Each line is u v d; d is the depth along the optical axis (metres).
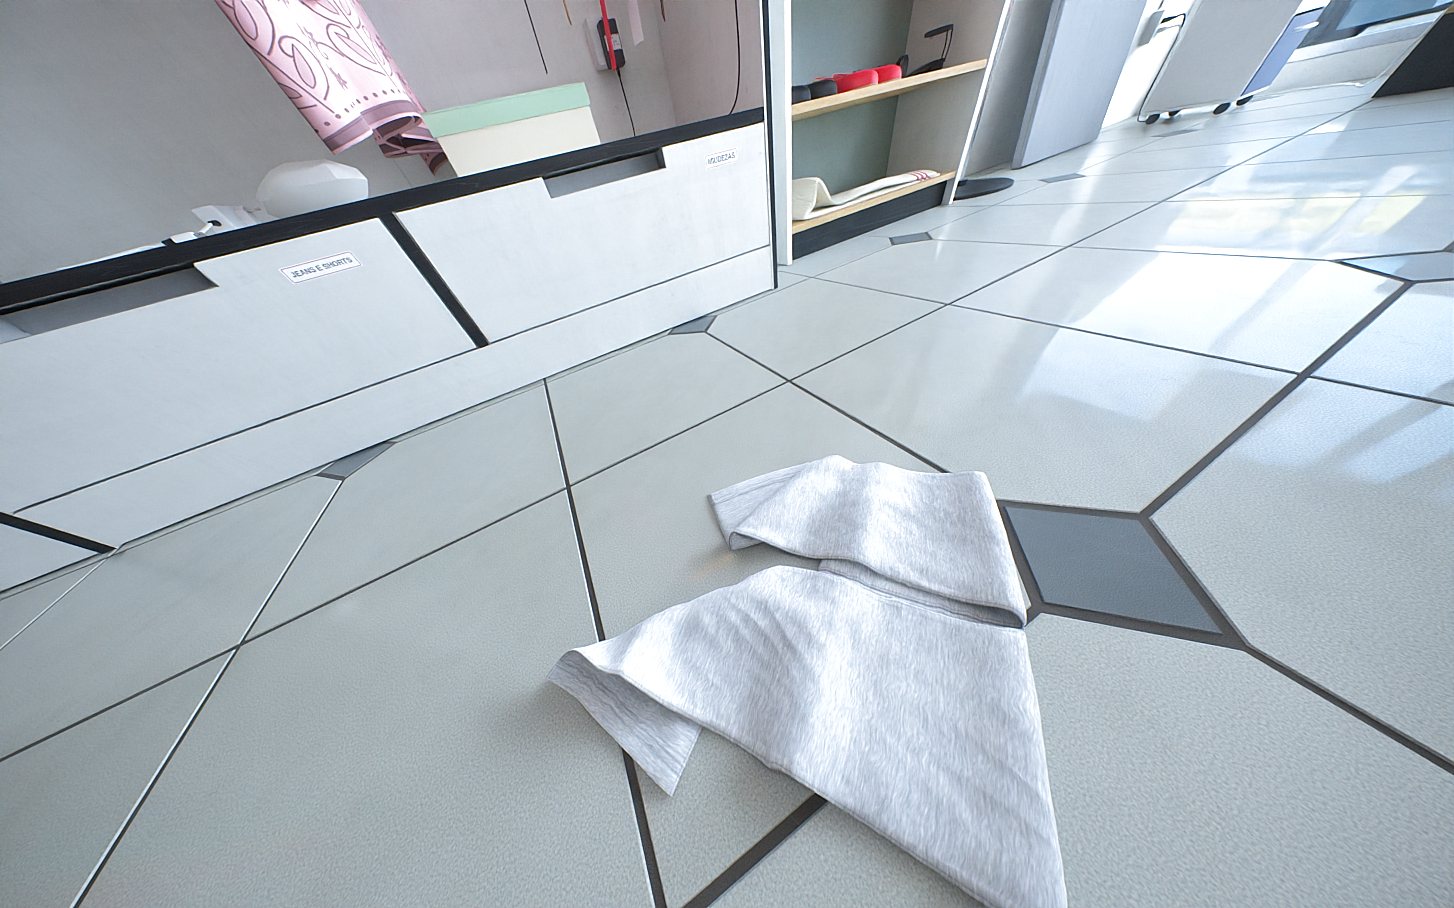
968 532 0.274
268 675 0.321
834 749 0.193
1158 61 1.706
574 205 0.583
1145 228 0.691
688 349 0.700
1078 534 0.269
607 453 0.480
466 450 0.570
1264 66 1.306
